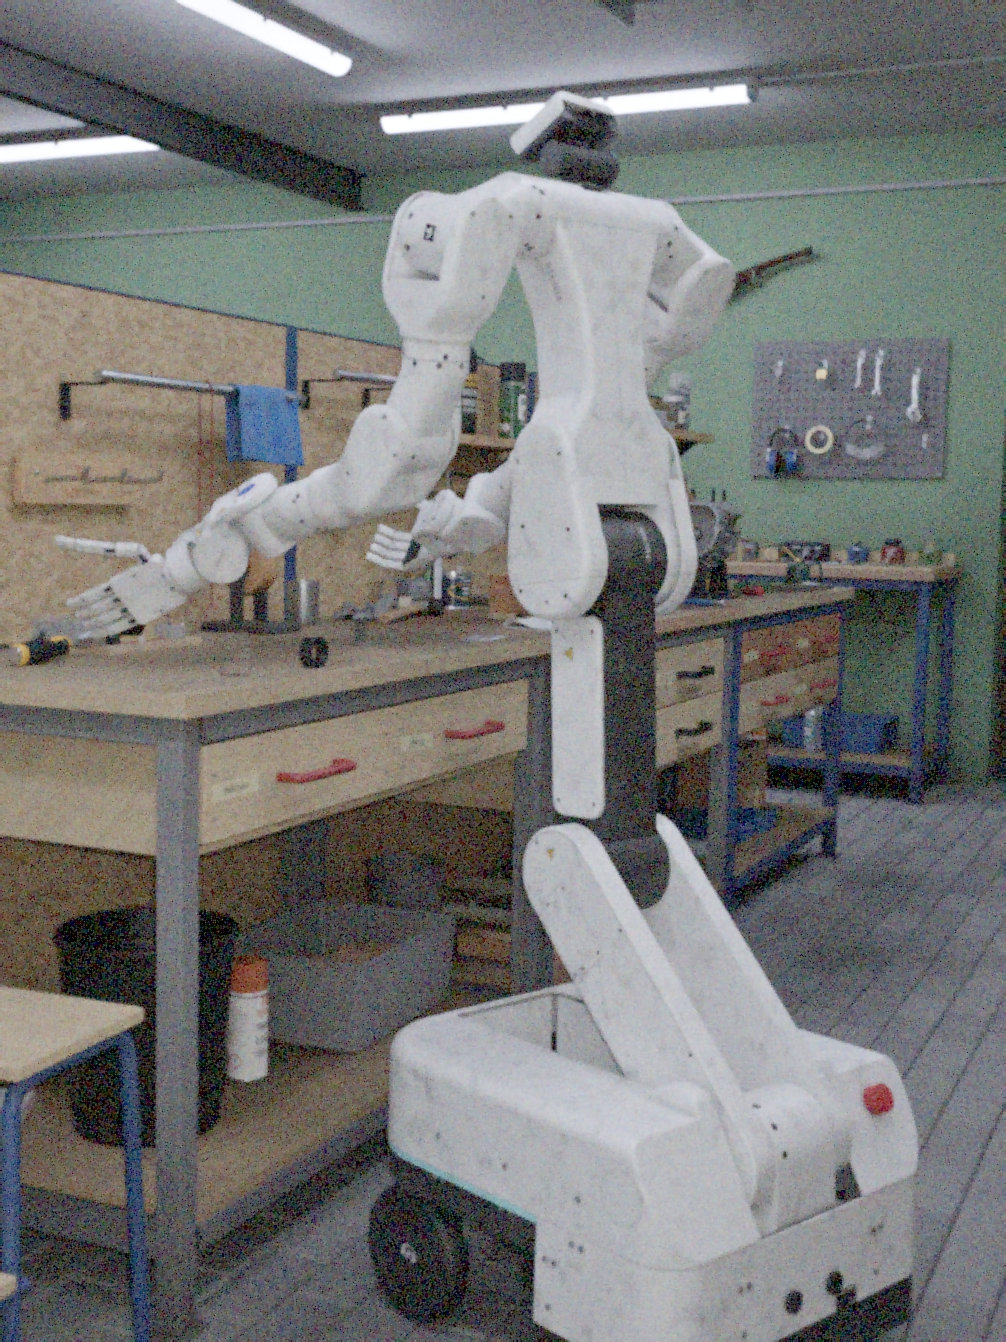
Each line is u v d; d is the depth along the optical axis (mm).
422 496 2284
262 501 2349
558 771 2292
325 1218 2619
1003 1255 2543
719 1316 1966
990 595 6790
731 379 7170
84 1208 2302
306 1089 2724
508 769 3338
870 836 5759
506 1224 2114
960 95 6125
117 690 2164
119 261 8459
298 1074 2794
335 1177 2778
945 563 6800
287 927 3226
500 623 3480
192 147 6655
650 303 2455
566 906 2235
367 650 2793
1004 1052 3492
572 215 2195
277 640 2955
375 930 3299
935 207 6759
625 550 2220
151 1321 2287
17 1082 1890
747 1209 2013
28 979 2798
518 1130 2085
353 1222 2606
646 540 2251
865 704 7040
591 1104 2065
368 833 3817
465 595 3922
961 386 6772
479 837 4353
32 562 2744
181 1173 2211
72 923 2578
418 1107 2232
